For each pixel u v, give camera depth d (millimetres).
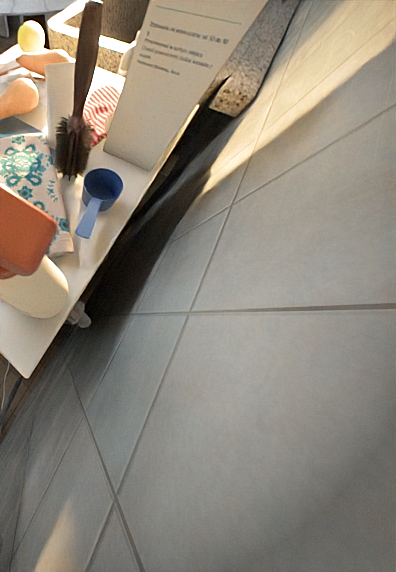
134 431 177
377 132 139
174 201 588
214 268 215
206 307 189
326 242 126
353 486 69
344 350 90
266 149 270
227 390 126
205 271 227
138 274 468
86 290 1066
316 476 77
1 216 69
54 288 167
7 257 67
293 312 119
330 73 239
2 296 173
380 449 68
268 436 96
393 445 67
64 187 366
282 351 112
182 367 171
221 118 706
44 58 457
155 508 123
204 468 112
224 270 198
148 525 120
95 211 294
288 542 74
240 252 193
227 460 105
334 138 172
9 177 341
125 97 300
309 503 74
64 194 359
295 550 71
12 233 69
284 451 88
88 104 462
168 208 605
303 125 225
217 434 116
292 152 213
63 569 157
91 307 793
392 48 173
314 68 285
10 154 372
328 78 237
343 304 100
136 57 256
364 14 250
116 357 304
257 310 140
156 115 294
